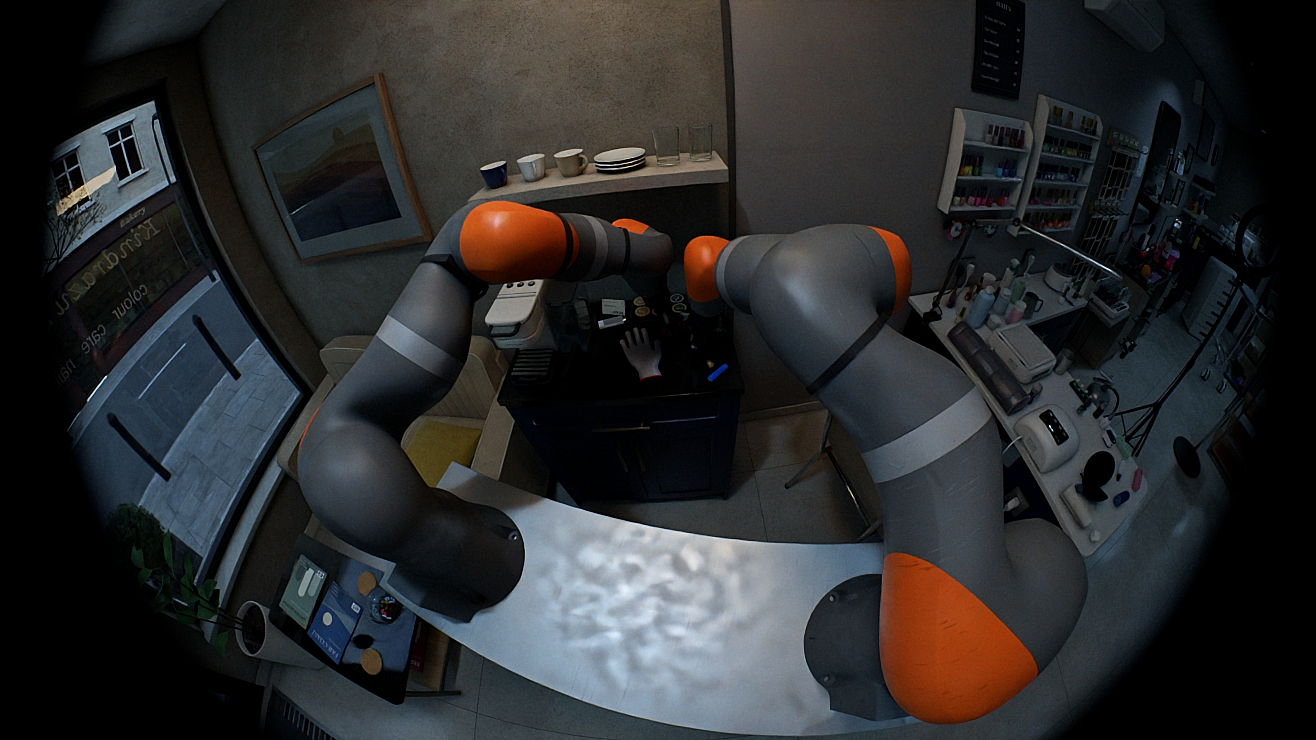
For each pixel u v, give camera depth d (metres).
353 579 0.653
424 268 0.449
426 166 0.986
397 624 0.566
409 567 0.315
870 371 0.261
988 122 0.898
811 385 0.306
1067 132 0.863
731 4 0.777
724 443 1.071
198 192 0.695
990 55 0.762
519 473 1.125
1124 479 0.345
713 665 0.335
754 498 1.369
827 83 0.890
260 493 0.791
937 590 0.142
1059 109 0.791
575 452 1.103
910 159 1.009
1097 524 0.314
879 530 0.840
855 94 0.903
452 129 0.930
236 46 0.575
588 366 1.012
